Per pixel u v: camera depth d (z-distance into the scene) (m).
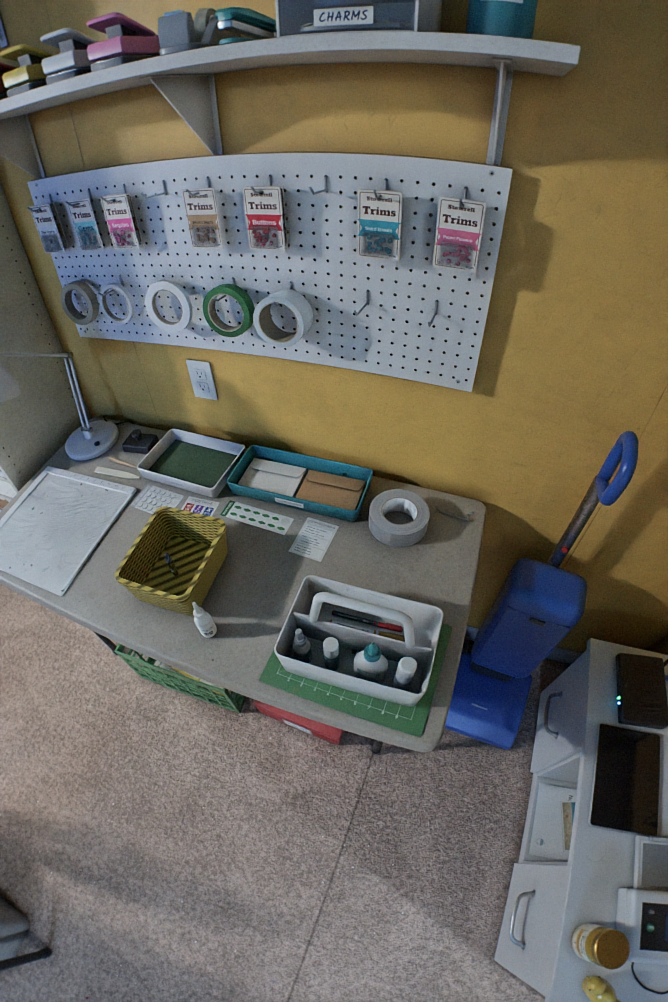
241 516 1.046
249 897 1.044
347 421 1.060
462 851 1.129
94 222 0.772
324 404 1.044
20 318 0.998
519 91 0.483
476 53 0.351
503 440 0.954
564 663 1.528
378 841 1.159
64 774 1.248
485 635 1.199
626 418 0.807
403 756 1.336
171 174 0.698
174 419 1.251
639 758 0.868
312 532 1.015
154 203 0.751
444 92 0.515
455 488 1.105
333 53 0.407
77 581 0.920
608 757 0.878
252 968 0.910
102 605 0.882
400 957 0.934
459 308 0.748
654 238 0.562
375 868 1.106
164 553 0.876
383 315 0.806
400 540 0.968
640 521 0.975
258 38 0.451
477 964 0.909
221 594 0.908
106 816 1.172
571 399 0.825
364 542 0.996
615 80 0.429
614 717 0.948
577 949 0.603
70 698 1.430
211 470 1.137
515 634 1.108
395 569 0.949
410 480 1.135
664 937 0.572
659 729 0.915
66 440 1.283
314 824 1.195
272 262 0.788
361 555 0.973
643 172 0.502
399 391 0.952
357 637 0.773
